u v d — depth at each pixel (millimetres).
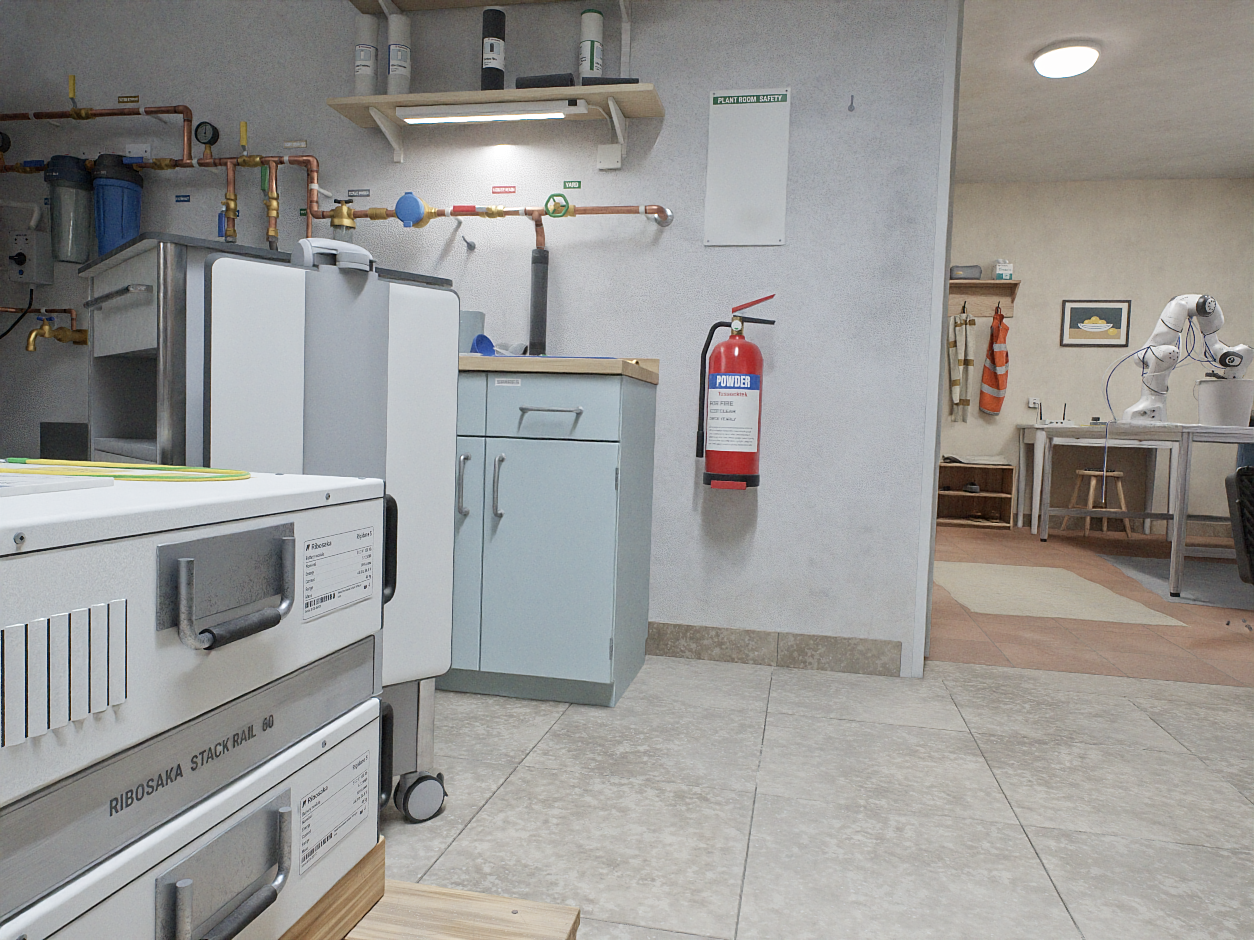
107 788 459
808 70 2265
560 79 2204
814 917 1140
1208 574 4291
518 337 2459
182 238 1062
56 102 2729
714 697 2057
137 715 471
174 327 1070
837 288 2276
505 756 1651
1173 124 5002
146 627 475
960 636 2775
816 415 2303
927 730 1879
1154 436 3876
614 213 2297
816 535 2317
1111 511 5354
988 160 5768
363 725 720
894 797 1527
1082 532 6066
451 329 1235
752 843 1338
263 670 581
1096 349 6183
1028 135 5267
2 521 390
